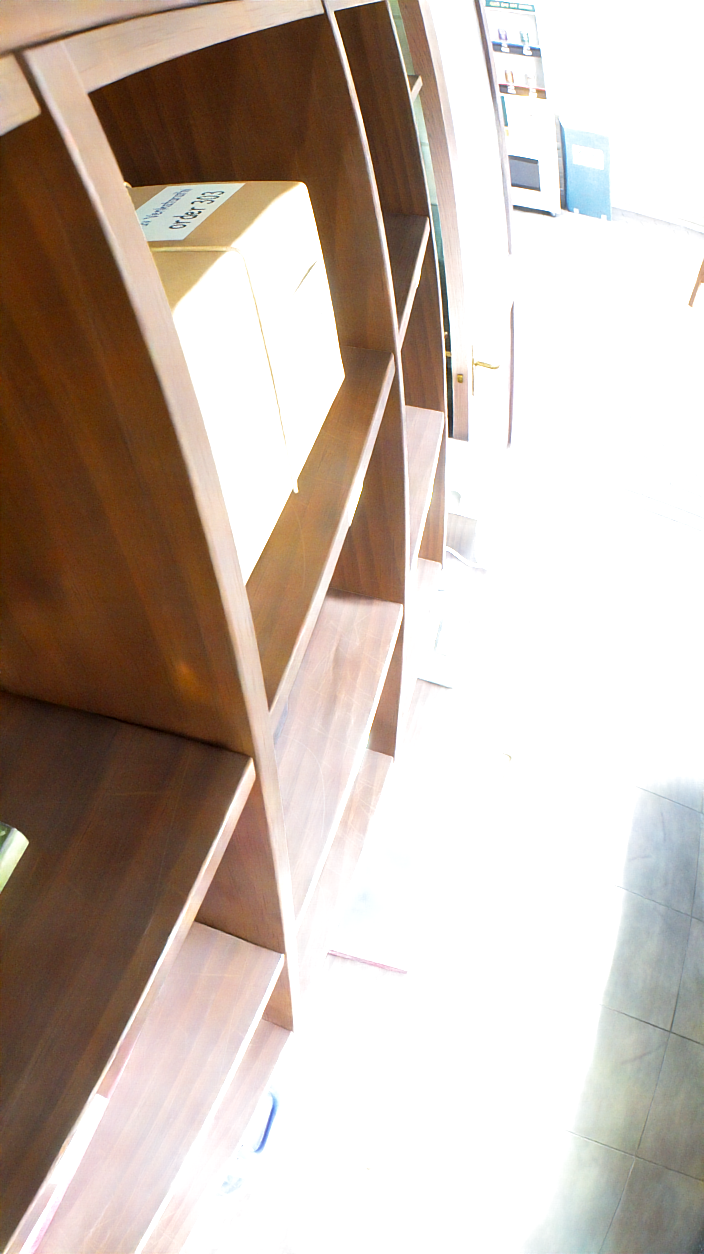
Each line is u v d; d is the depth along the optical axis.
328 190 0.236
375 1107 0.851
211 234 0.203
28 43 0.055
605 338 2.239
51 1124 0.220
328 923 0.634
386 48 0.244
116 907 0.242
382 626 0.489
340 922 0.956
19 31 0.051
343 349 0.323
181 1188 0.586
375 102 0.297
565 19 1.456
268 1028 0.617
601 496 1.961
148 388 0.130
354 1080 0.877
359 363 0.313
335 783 0.457
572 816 1.653
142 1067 0.432
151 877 0.242
